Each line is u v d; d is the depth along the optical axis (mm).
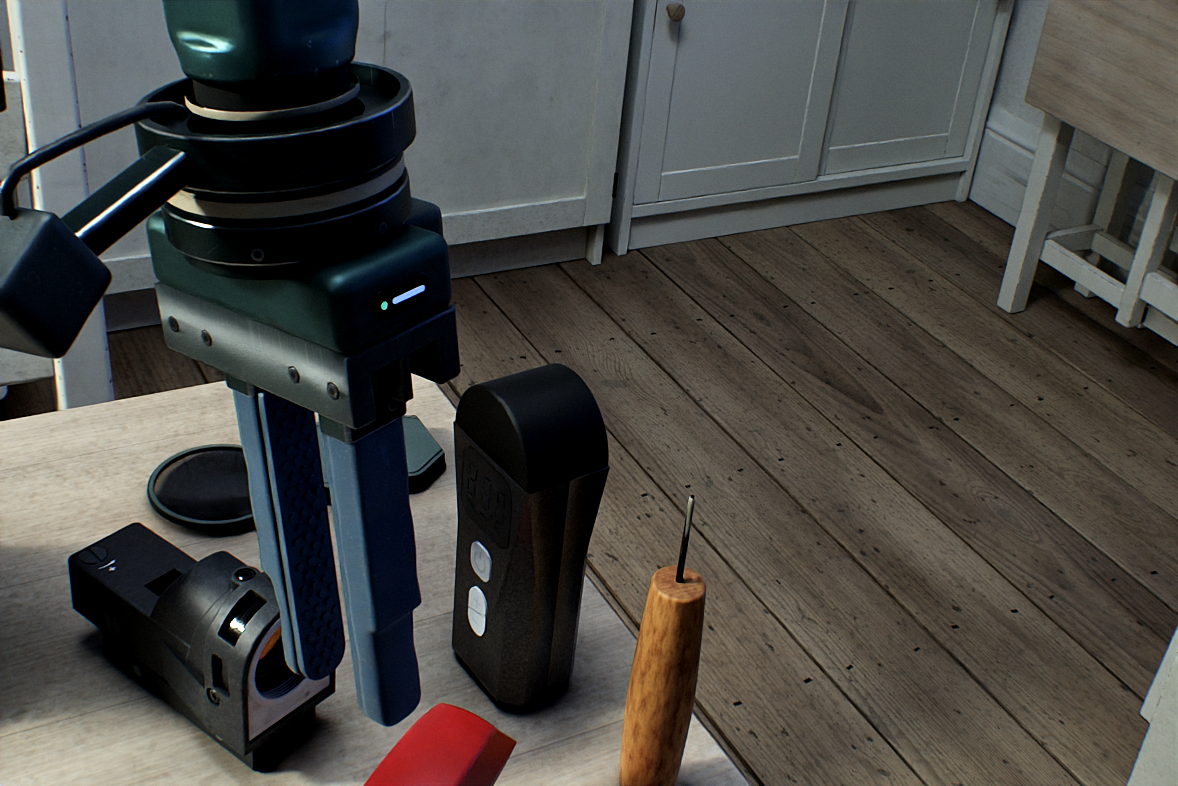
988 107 2968
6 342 313
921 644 1820
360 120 341
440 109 2313
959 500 2104
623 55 2424
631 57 2517
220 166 334
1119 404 2395
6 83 832
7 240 302
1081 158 2808
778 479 2106
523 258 2586
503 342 2362
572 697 596
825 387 2343
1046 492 2146
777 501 2055
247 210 342
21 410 2056
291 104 345
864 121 2849
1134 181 2625
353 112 393
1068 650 1839
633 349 2386
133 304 2260
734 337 2461
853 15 2706
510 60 2332
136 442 718
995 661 1807
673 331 2453
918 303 2638
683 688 518
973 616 1878
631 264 2655
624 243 2670
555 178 2486
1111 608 1922
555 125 2434
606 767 565
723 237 2797
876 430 2246
